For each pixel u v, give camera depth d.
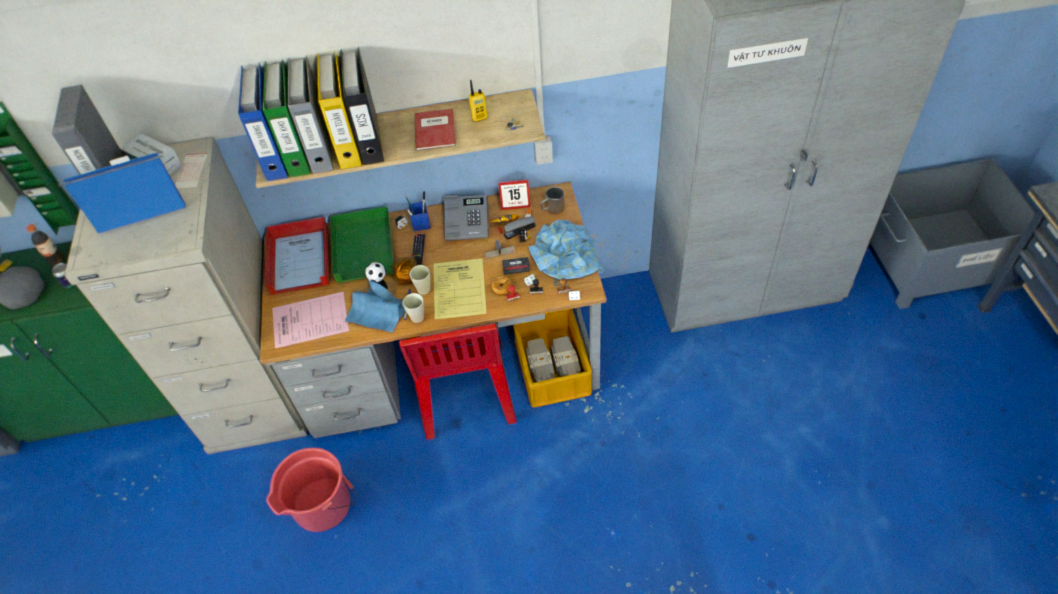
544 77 3.253
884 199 3.520
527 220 3.518
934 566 3.298
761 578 3.310
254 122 2.817
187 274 2.870
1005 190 4.015
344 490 3.523
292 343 3.245
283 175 3.022
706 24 2.740
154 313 2.995
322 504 3.342
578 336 3.859
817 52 2.826
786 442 3.677
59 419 3.757
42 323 3.244
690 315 3.941
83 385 3.596
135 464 3.798
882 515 3.442
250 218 3.519
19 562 3.532
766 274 3.792
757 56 2.792
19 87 2.872
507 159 3.555
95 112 2.904
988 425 3.669
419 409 3.894
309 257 3.518
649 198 3.911
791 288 3.919
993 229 4.161
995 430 3.652
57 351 3.390
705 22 2.746
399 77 3.130
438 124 3.156
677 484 3.583
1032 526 3.374
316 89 3.049
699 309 3.916
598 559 3.398
